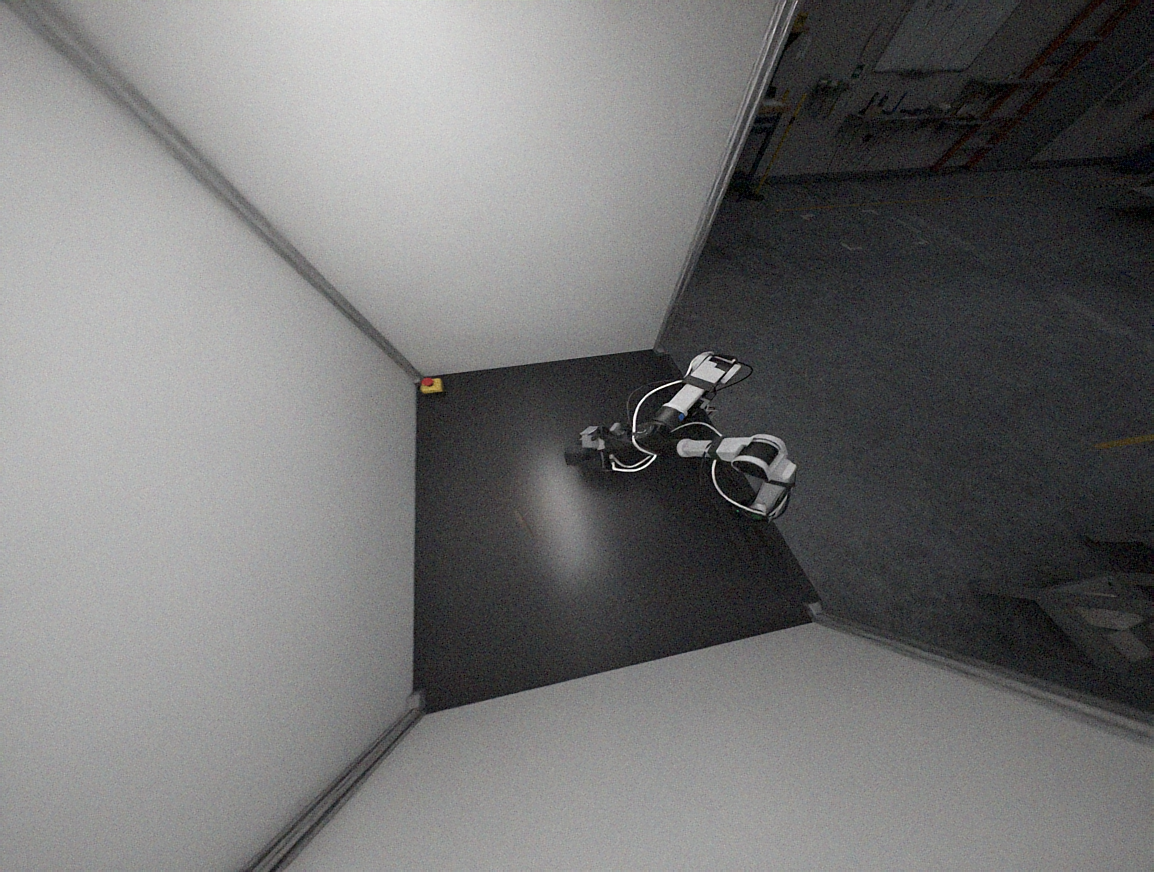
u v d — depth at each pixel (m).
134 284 0.367
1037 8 2.758
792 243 3.057
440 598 0.740
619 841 0.296
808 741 0.373
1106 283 2.739
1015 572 1.423
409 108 0.467
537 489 0.894
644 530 0.834
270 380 0.515
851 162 3.771
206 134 0.455
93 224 0.345
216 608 0.359
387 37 0.402
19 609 0.238
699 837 0.285
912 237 3.155
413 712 0.597
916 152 3.790
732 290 2.610
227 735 0.337
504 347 1.048
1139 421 1.907
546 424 1.018
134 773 0.270
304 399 0.576
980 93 3.308
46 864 0.221
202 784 0.308
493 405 1.059
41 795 0.226
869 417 1.898
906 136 3.594
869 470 1.700
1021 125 3.698
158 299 0.388
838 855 0.251
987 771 0.296
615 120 0.525
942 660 0.456
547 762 0.422
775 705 0.451
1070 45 3.049
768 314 2.439
